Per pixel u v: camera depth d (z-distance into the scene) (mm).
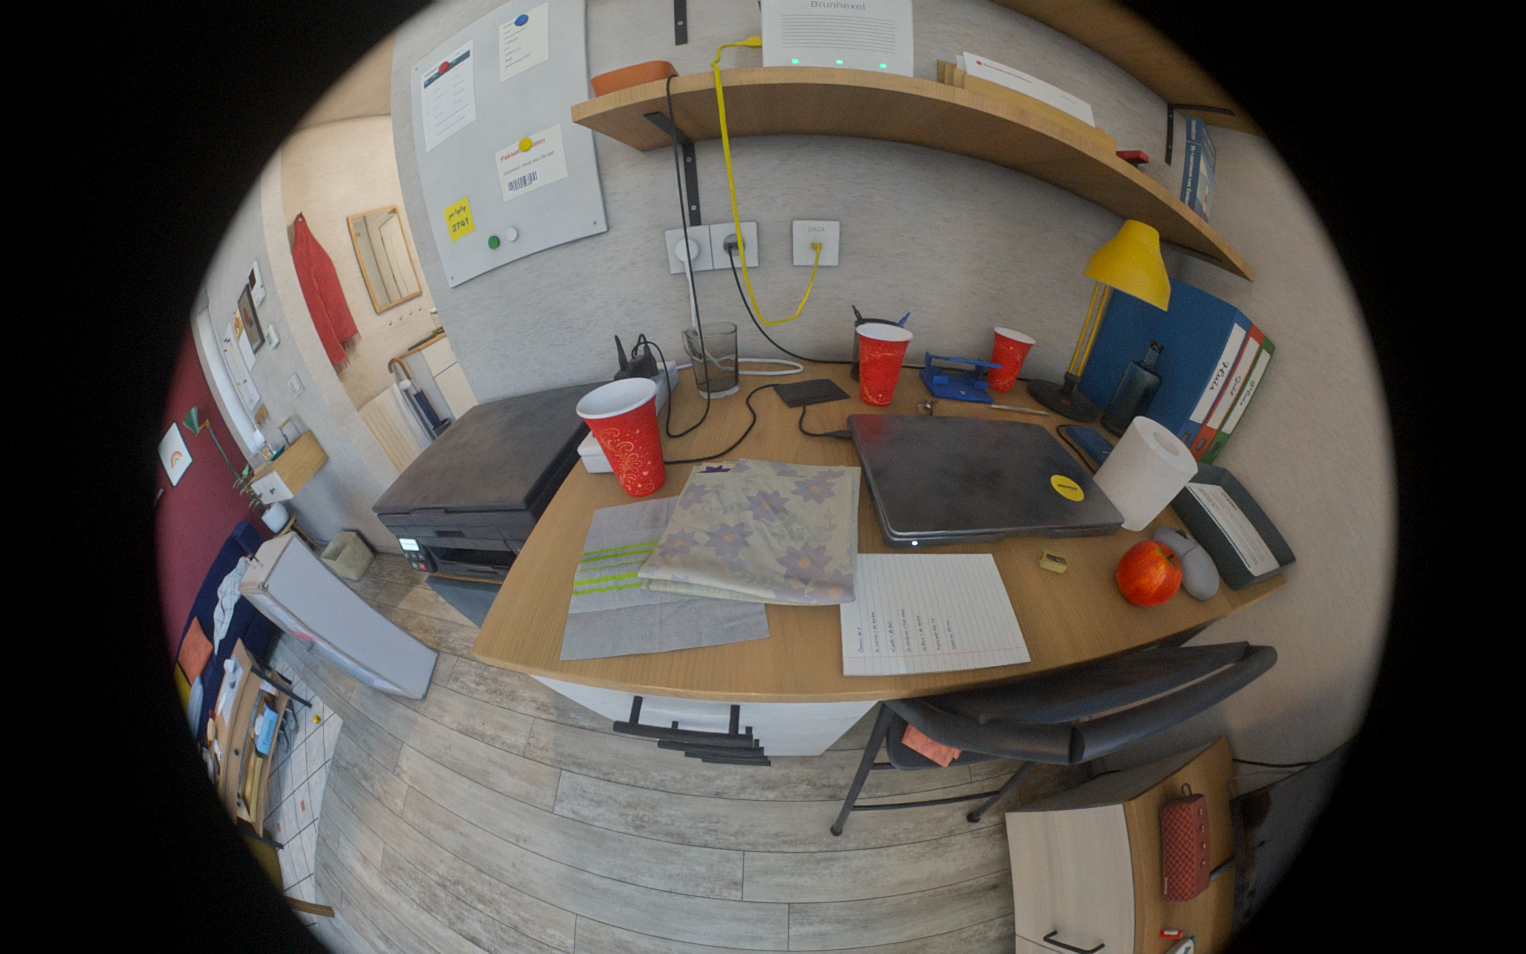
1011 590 250
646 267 490
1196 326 250
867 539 297
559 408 504
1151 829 188
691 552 272
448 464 412
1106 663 249
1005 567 267
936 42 171
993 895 430
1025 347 455
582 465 394
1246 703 216
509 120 231
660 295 531
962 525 274
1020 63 156
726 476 350
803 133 324
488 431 476
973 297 506
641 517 321
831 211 424
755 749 350
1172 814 172
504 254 419
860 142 333
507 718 767
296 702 511
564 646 226
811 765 731
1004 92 160
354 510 982
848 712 303
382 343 952
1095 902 189
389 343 997
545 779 661
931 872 509
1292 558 166
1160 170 189
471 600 500
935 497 300
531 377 633
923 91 163
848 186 390
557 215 389
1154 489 240
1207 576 195
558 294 507
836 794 675
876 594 252
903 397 498
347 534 1099
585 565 278
